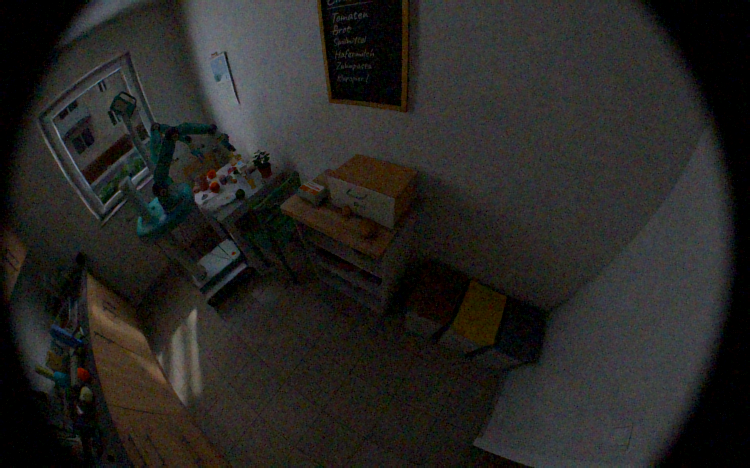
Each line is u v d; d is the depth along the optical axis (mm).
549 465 332
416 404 1155
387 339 1461
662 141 225
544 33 314
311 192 1022
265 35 761
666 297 238
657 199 327
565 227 688
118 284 1317
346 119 960
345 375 1305
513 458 529
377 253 864
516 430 679
